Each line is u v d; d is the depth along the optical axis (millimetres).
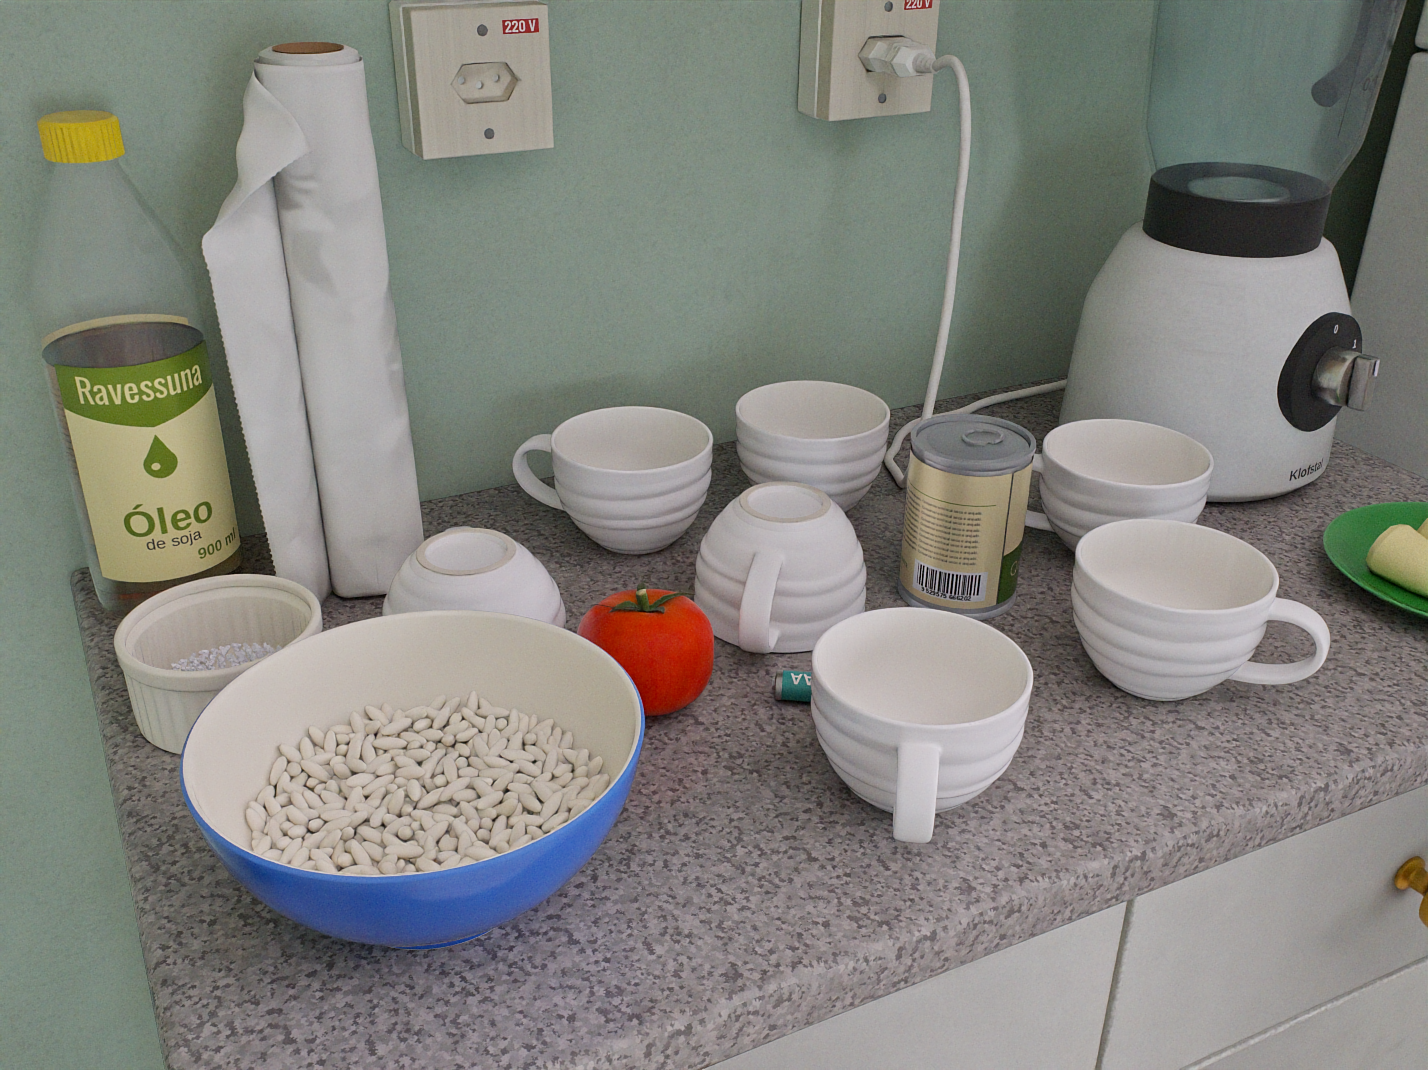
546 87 749
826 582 697
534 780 550
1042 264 1010
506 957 520
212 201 734
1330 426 862
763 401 860
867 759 560
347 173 645
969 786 565
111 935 897
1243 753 638
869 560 796
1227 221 806
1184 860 594
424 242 794
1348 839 691
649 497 757
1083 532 765
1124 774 623
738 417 817
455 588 644
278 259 660
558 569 782
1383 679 693
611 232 844
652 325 885
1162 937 652
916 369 999
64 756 830
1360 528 813
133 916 898
